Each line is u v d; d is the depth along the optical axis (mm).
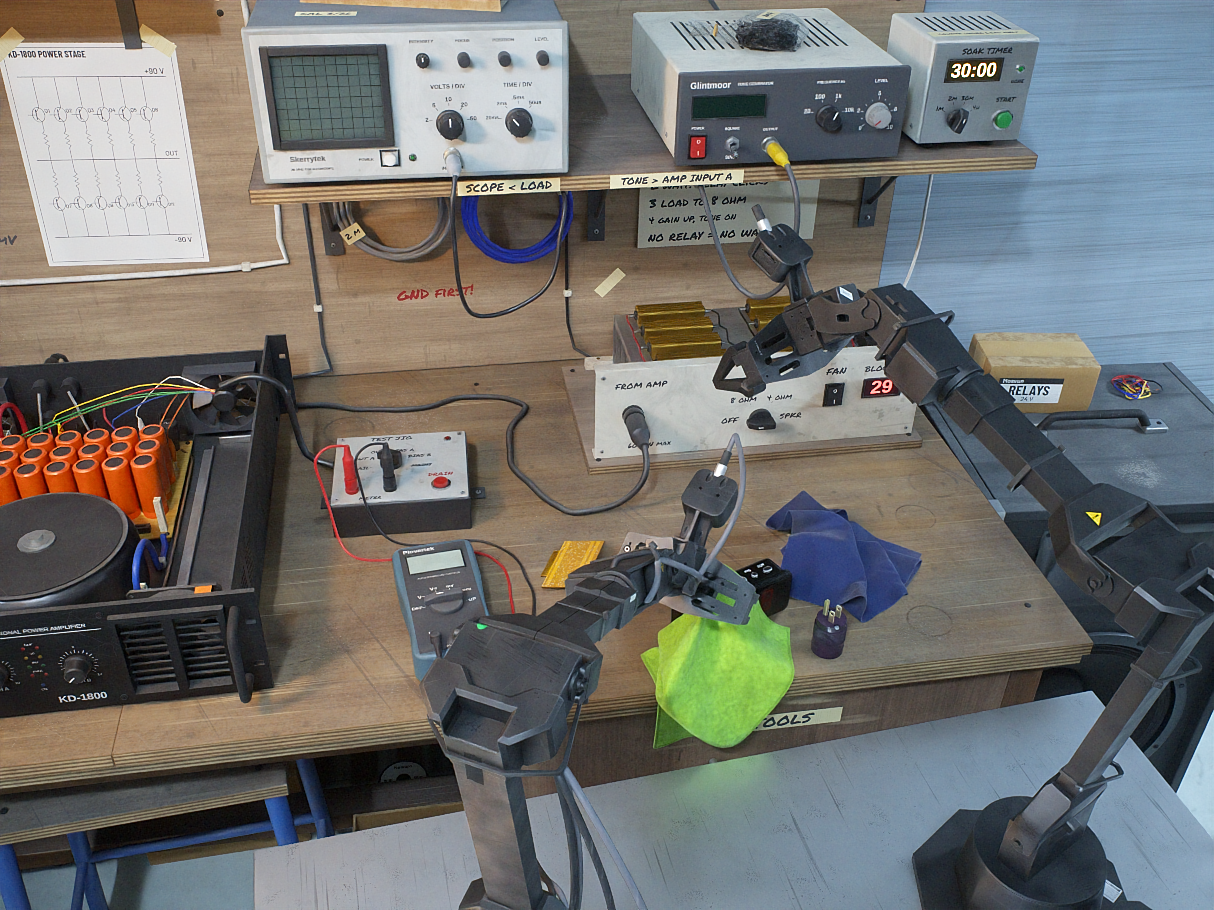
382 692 1271
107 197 1612
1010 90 1353
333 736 1231
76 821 1350
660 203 1756
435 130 1233
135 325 1726
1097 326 2054
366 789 2000
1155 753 2057
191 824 1934
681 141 1290
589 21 1591
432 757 2269
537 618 860
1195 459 1795
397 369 1842
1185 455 1804
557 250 1325
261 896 1142
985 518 1555
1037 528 1727
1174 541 914
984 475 1748
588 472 1617
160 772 1291
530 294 1808
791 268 1085
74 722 1227
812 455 1665
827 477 1627
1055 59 1758
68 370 1585
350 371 1830
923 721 1444
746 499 1580
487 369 1859
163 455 1523
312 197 1269
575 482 1606
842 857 1192
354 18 1198
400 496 1480
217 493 1553
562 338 1862
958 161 1378
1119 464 1780
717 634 1285
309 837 2097
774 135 1304
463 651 797
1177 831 1227
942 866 1175
